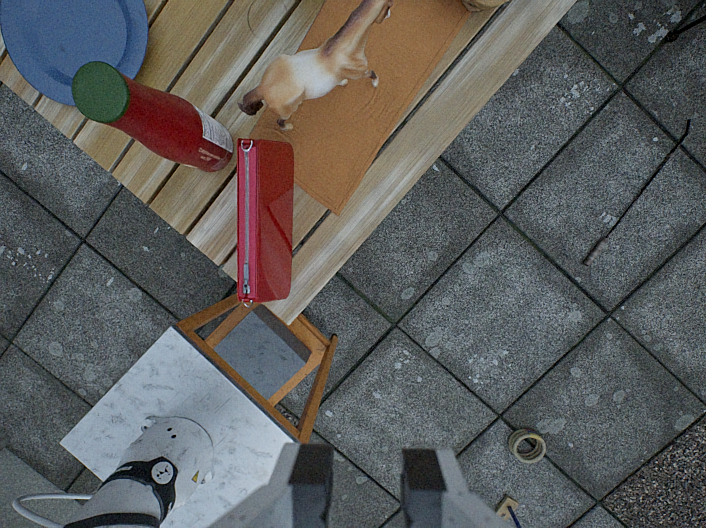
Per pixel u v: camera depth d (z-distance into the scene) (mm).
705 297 1216
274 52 473
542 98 1140
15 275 1336
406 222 1229
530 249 1220
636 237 1196
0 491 1351
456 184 1200
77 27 476
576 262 1219
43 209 1291
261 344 1063
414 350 1301
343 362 1324
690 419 1290
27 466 1472
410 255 1247
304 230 509
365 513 1423
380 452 1376
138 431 637
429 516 76
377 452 1377
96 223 1296
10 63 493
